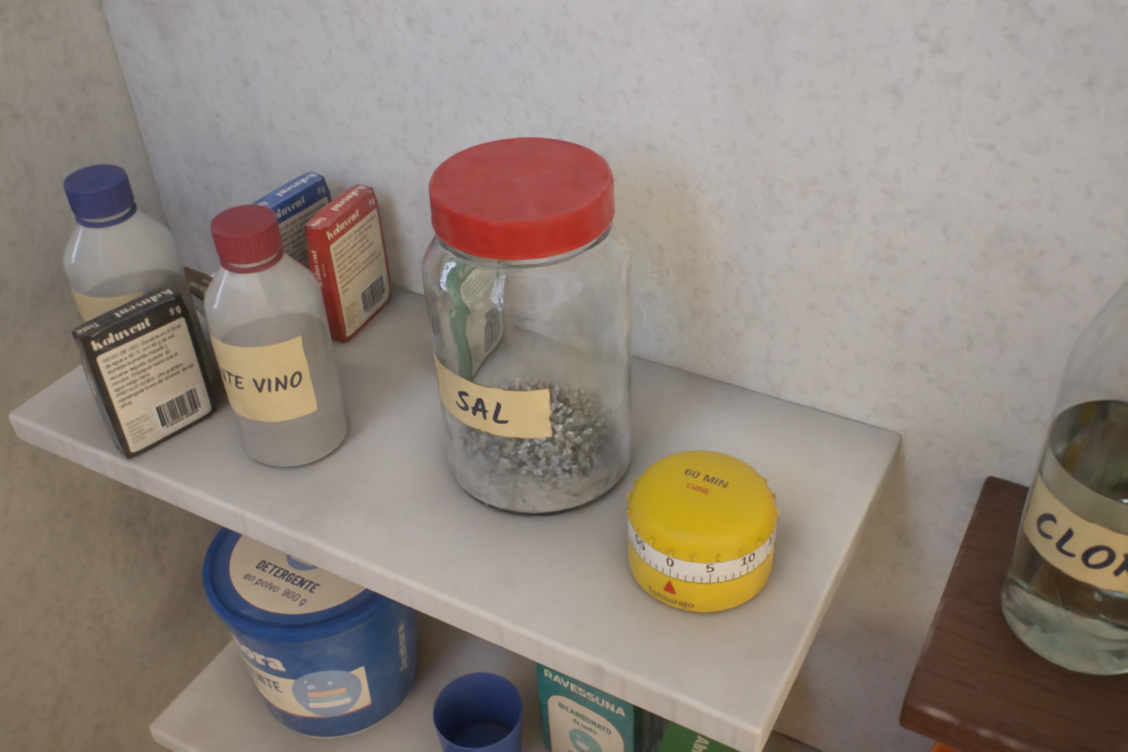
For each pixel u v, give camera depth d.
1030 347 0.529
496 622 0.504
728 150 0.550
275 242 0.530
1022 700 0.470
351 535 0.549
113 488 0.843
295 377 0.555
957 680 0.479
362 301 0.682
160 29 0.704
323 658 0.737
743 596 0.497
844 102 0.506
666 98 0.550
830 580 0.514
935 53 0.474
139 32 0.716
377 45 0.624
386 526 0.553
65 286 0.754
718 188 0.565
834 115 0.512
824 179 0.533
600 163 0.494
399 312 0.704
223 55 0.689
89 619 0.859
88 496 0.823
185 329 0.590
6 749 0.822
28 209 0.713
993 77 0.468
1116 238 0.480
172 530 0.913
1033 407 0.546
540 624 0.500
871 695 0.725
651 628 0.495
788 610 0.500
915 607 0.661
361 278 0.675
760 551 0.486
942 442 0.584
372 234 0.675
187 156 0.762
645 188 0.587
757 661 0.479
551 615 0.503
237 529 0.577
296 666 0.741
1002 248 0.508
